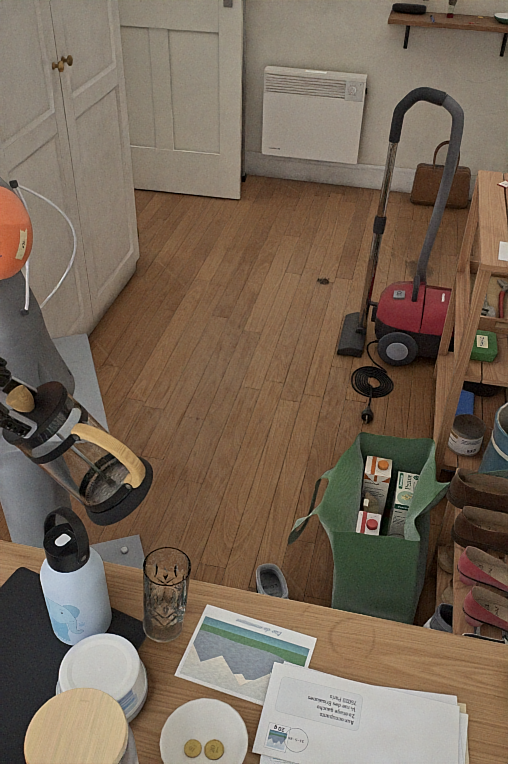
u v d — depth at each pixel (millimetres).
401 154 3920
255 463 2357
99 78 2566
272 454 2391
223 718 824
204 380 2686
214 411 2552
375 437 2029
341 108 3747
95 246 2769
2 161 2039
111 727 666
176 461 2355
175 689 862
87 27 2424
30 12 2068
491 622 1449
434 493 1913
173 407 2563
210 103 3617
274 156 4072
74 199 2520
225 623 931
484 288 1821
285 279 3266
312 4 3573
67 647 897
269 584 1981
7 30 1970
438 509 2222
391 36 3582
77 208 2554
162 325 2959
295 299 3137
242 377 2706
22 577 975
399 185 4010
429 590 1992
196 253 3432
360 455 2040
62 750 649
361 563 1777
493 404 2430
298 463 2362
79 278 2662
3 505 1531
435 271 3353
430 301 2702
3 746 802
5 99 2013
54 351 1360
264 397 2618
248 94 3907
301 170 4082
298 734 816
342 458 2008
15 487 1466
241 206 3839
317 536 2129
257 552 2079
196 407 2566
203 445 2417
